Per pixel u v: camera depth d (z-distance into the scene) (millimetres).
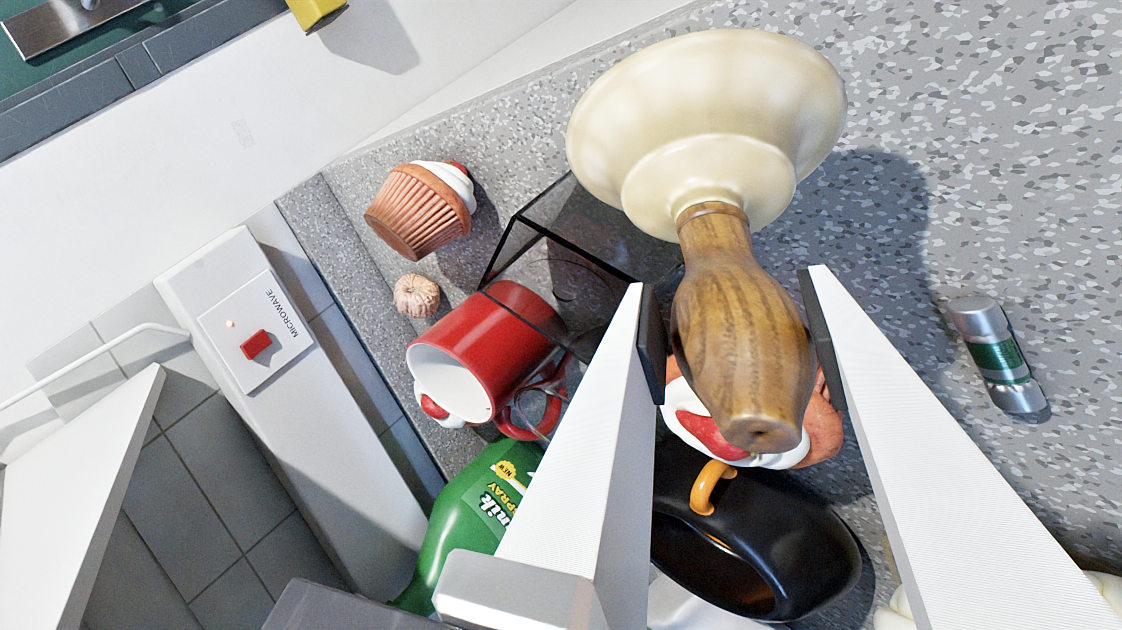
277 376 516
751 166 176
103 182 537
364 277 593
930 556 66
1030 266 220
